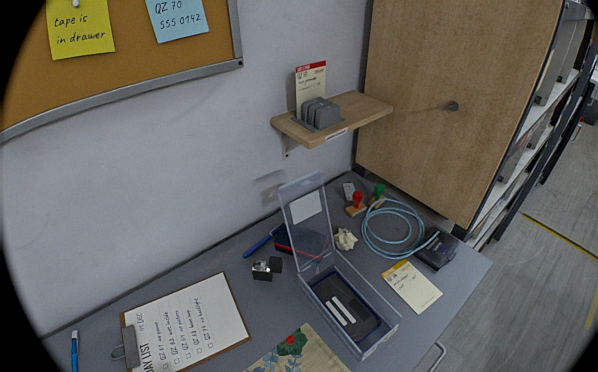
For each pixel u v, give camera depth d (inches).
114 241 18.83
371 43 24.47
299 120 22.10
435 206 26.37
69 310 18.47
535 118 24.81
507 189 33.53
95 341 17.35
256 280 22.00
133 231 19.53
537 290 57.34
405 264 23.23
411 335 18.64
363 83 28.74
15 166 12.53
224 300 20.42
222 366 16.91
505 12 15.67
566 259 63.43
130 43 13.54
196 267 22.78
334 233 25.88
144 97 15.91
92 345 17.08
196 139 19.56
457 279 22.07
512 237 69.74
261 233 25.78
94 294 19.49
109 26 12.40
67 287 17.67
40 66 11.13
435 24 19.46
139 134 16.74
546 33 14.42
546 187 85.94
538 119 24.77
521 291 57.43
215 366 16.88
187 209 21.89
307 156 28.48
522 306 54.62
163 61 15.11
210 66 16.90
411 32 21.17
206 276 22.15
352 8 22.94
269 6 18.24
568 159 99.47
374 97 26.76
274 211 29.27
